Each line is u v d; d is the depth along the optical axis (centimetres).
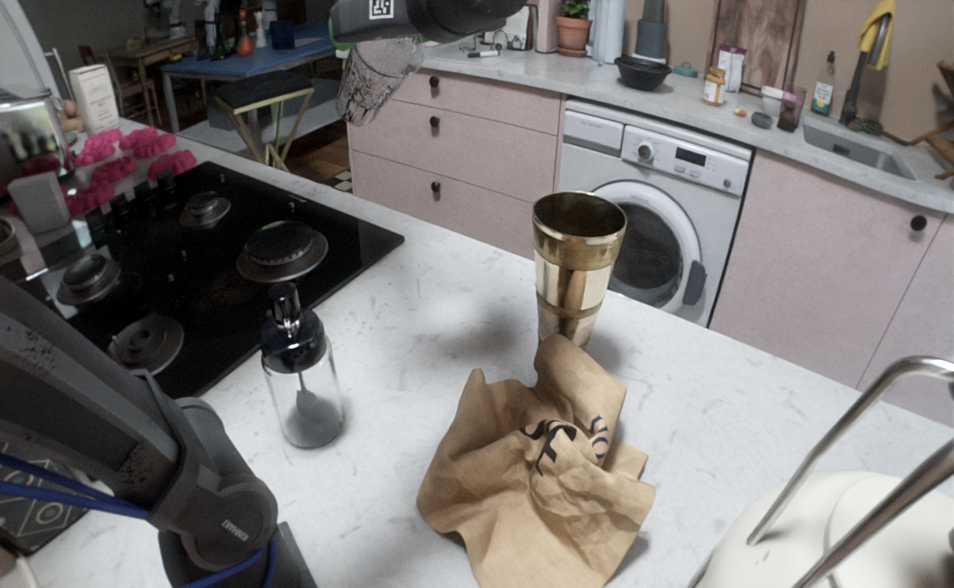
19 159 85.8
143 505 19.5
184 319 56.5
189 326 55.5
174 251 69.0
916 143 138.1
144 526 35.2
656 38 171.3
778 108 142.4
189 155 98.2
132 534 34.4
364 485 41.4
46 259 67.1
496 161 181.7
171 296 60.1
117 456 18.7
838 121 151.5
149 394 22.9
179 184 88.9
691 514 38.9
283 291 38.3
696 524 38.1
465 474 38.4
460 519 38.9
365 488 41.1
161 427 20.8
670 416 47.9
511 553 36.3
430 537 37.8
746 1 154.0
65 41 409.9
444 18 31.2
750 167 187.7
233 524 23.9
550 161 169.4
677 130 136.7
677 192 144.8
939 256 107.3
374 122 206.6
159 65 478.3
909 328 118.8
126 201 78.8
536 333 57.8
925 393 122.6
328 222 75.8
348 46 42.4
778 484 21.3
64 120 135.6
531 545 37.1
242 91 208.5
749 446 44.3
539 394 48.1
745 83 165.1
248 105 202.1
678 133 136.6
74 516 34.2
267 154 235.6
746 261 144.2
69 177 96.2
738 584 17.1
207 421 27.4
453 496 38.6
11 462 17.1
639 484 33.8
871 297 122.9
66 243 71.3
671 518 38.8
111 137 116.6
